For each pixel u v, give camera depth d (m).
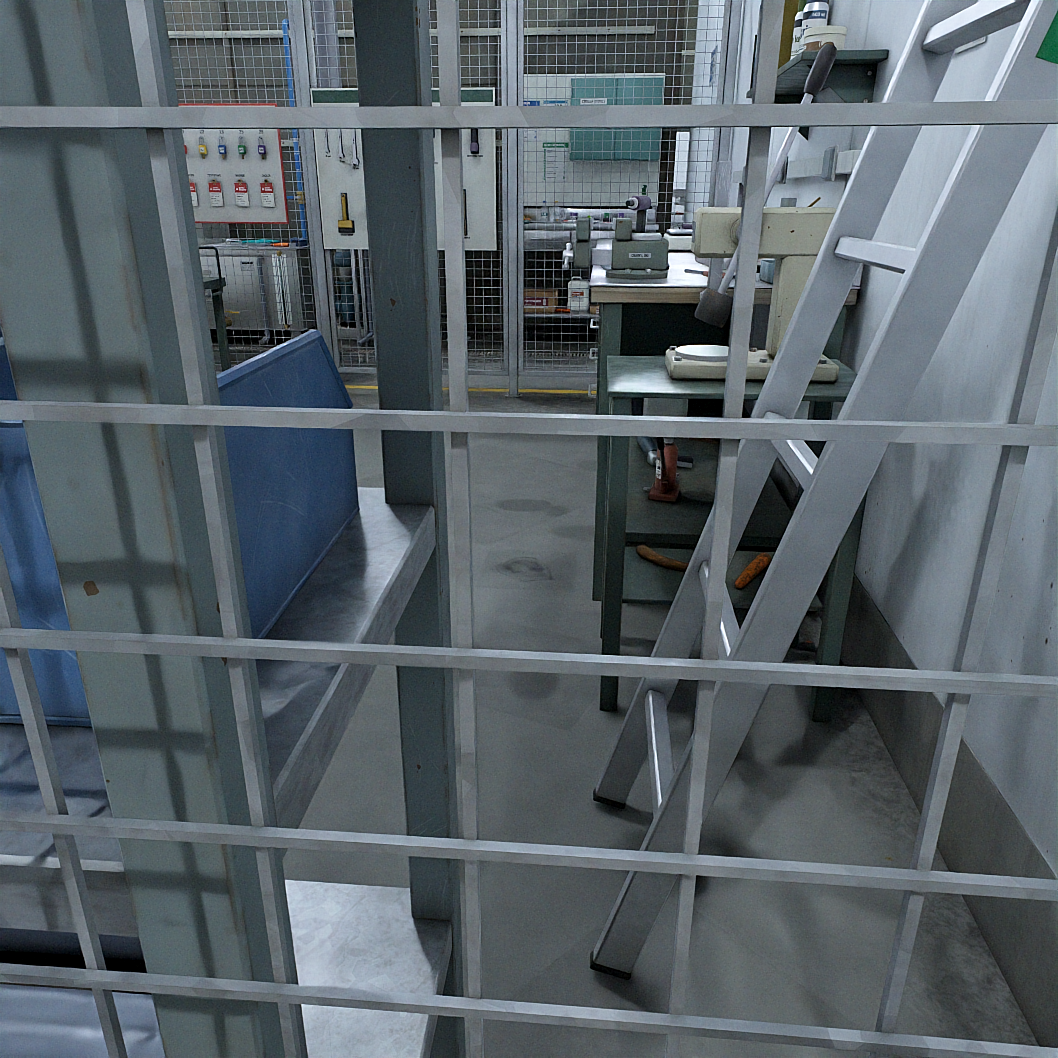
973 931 1.364
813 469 1.034
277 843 0.193
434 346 0.520
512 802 1.645
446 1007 0.208
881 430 0.146
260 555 0.376
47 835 0.266
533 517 3.098
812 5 2.246
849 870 0.184
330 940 0.664
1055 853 1.159
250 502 0.363
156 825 0.196
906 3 1.865
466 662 0.171
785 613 1.025
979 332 1.442
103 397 0.196
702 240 1.675
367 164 0.474
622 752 1.576
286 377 0.402
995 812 1.323
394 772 1.729
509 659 0.170
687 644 1.479
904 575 1.745
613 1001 1.242
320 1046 0.582
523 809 1.626
